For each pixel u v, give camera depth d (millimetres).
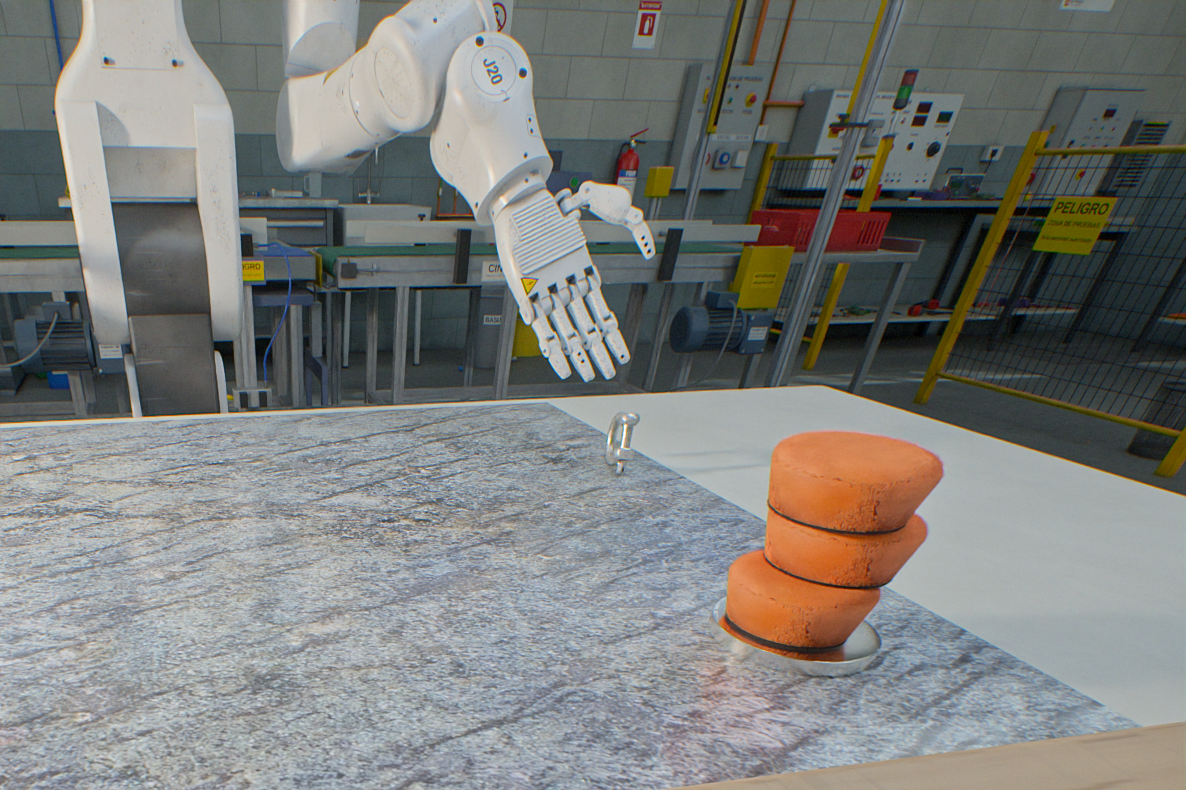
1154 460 3553
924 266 5983
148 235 939
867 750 399
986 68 5246
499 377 2695
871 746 402
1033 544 627
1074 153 3549
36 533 631
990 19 5080
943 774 72
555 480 749
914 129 5127
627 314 3562
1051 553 612
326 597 539
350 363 5251
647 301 5750
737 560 489
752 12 4818
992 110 5410
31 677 452
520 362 5318
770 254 2790
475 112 677
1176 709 433
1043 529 654
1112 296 6311
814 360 5141
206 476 752
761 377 4971
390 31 676
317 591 547
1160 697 443
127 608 524
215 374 1035
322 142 882
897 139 5144
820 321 5014
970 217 5775
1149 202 6008
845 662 452
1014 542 630
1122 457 3589
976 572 582
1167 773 72
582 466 786
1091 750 75
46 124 4512
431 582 560
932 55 5141
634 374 5022
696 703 434
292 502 694
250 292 2226
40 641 486
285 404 3133
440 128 726
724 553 607
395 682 450
